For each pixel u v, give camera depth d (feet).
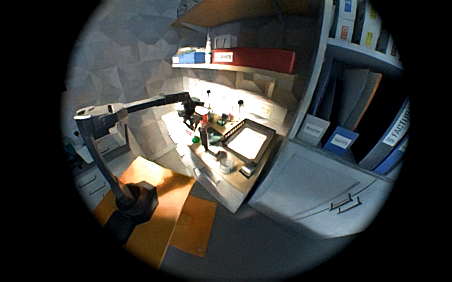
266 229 2.083
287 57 0.796
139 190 0.838
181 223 1.648
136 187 0.855
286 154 1.161
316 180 1.007
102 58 1.400
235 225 2.223
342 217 0.810
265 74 0.982
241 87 2.421
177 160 4.222
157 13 2.075
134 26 1.765
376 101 0.613
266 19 1.439
